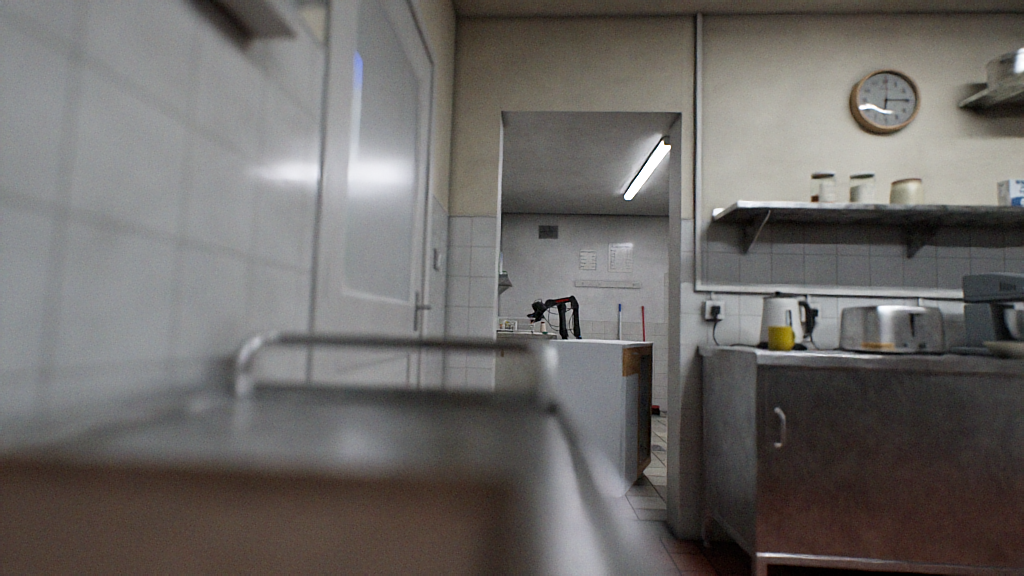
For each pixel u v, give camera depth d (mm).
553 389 625
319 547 221
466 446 425
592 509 283
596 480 292
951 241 2237
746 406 1767
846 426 1672
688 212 2326
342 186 1097
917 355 1841
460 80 2443
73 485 279
